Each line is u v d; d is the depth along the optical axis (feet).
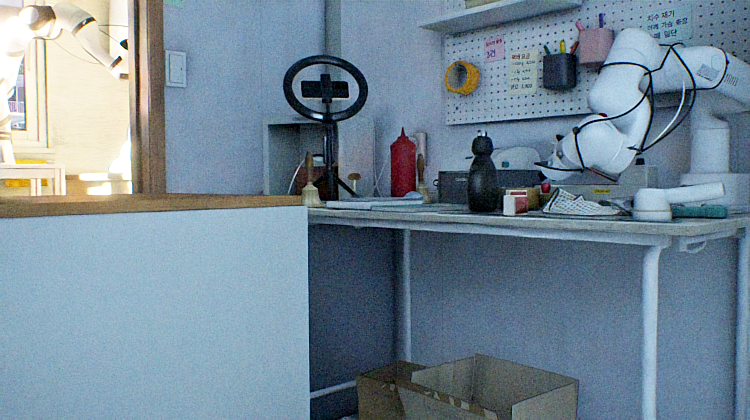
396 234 7.886
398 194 6.568
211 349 4.026
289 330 4.458
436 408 5.100
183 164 7.392
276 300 4.373
